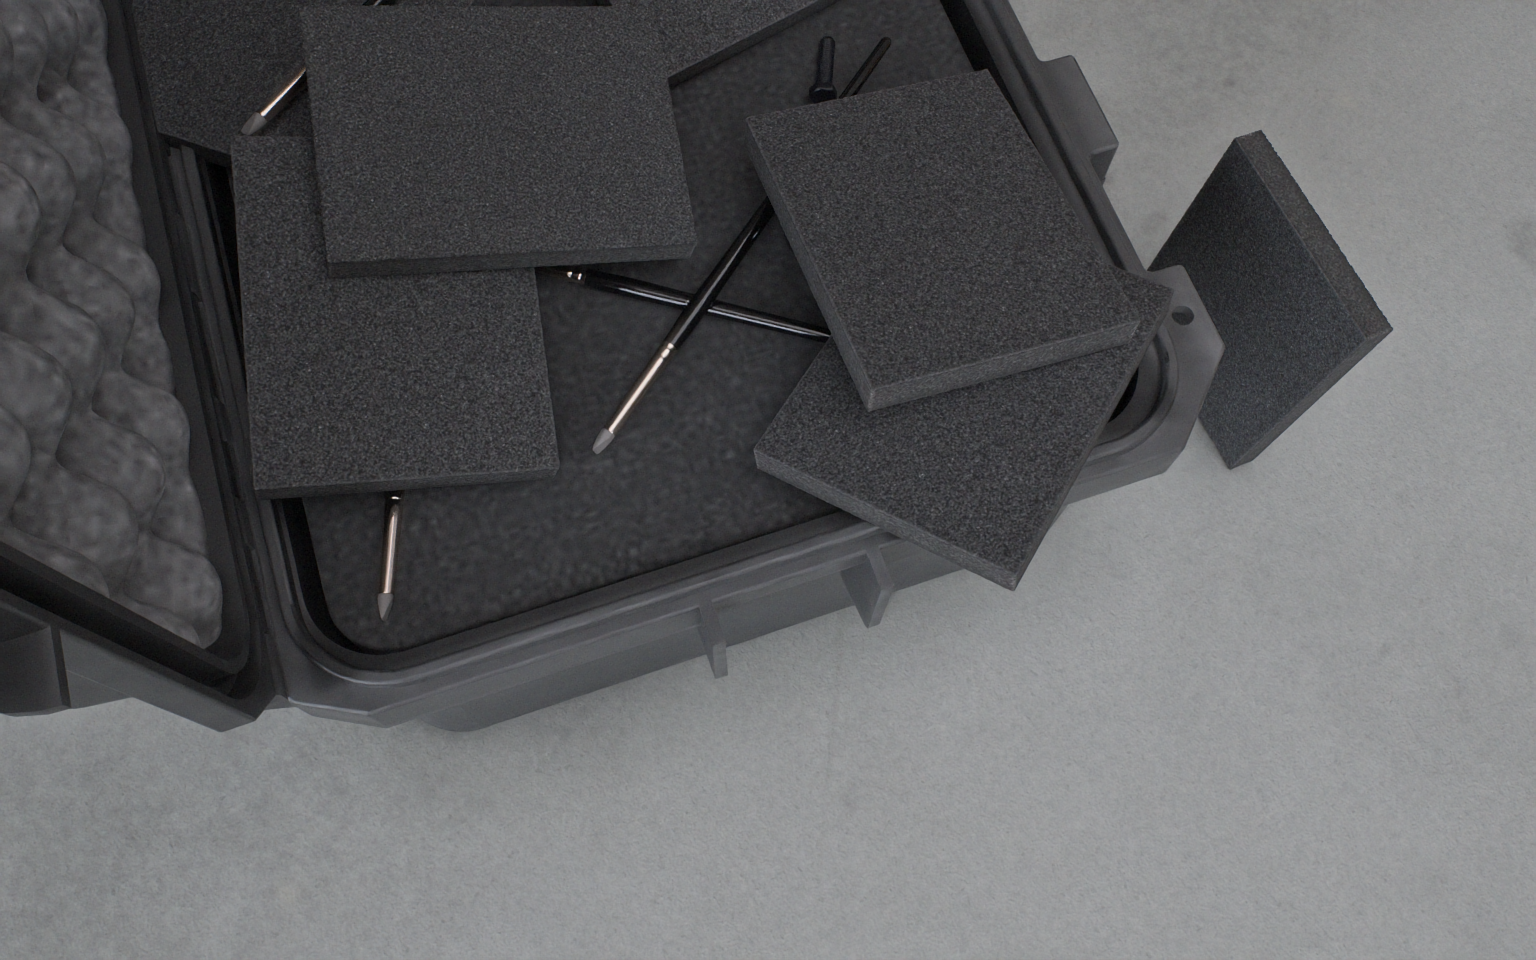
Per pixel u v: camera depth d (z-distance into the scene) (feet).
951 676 1.778
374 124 1.405
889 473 1.359
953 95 1.535
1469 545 1.866
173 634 1.074
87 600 0.937
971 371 1.344
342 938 1.638
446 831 1.688
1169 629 1.810
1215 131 2.114
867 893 1.673
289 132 1.511
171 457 1.281
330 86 1.404
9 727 1.723
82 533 1.035
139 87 1.529
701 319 1.521
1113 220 1.544
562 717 1.745
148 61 1.554
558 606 1.357
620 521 1.429
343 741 1.727
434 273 1.424
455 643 1.340
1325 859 1.702
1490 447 1.922
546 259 1.438
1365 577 1.844
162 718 1.732
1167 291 1.442
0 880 1.653
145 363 1.345
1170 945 1.659
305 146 1.420
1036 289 1.390
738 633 1.716
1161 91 2.140
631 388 1.454
